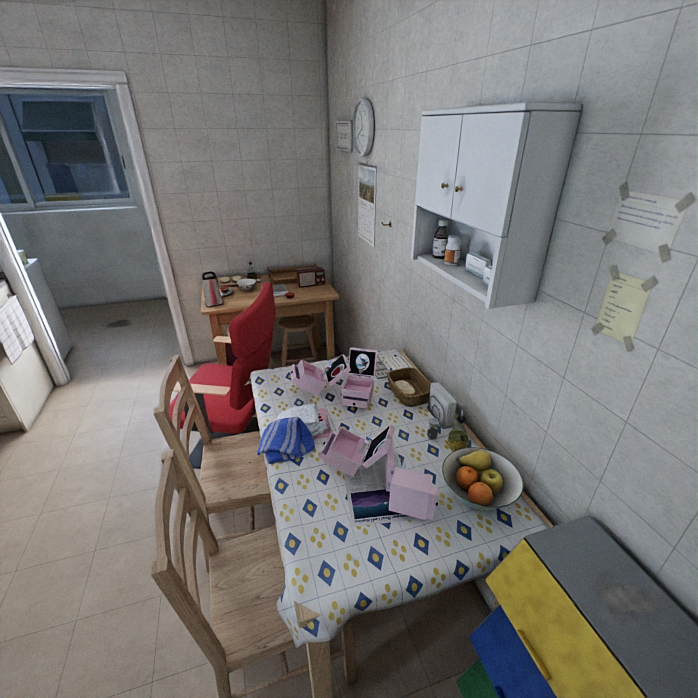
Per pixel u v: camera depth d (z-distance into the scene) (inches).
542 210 40.25
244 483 67.82
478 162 41.93
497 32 45.11
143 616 65.96
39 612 66.49
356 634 63.65
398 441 60.16
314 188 120.70
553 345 44.23
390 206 80.96
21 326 106.26
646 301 33.43
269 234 123.04
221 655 44.08
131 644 62.40
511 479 50.38
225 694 48.07
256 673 59.10
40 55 89.07
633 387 35.78
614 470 39.07
